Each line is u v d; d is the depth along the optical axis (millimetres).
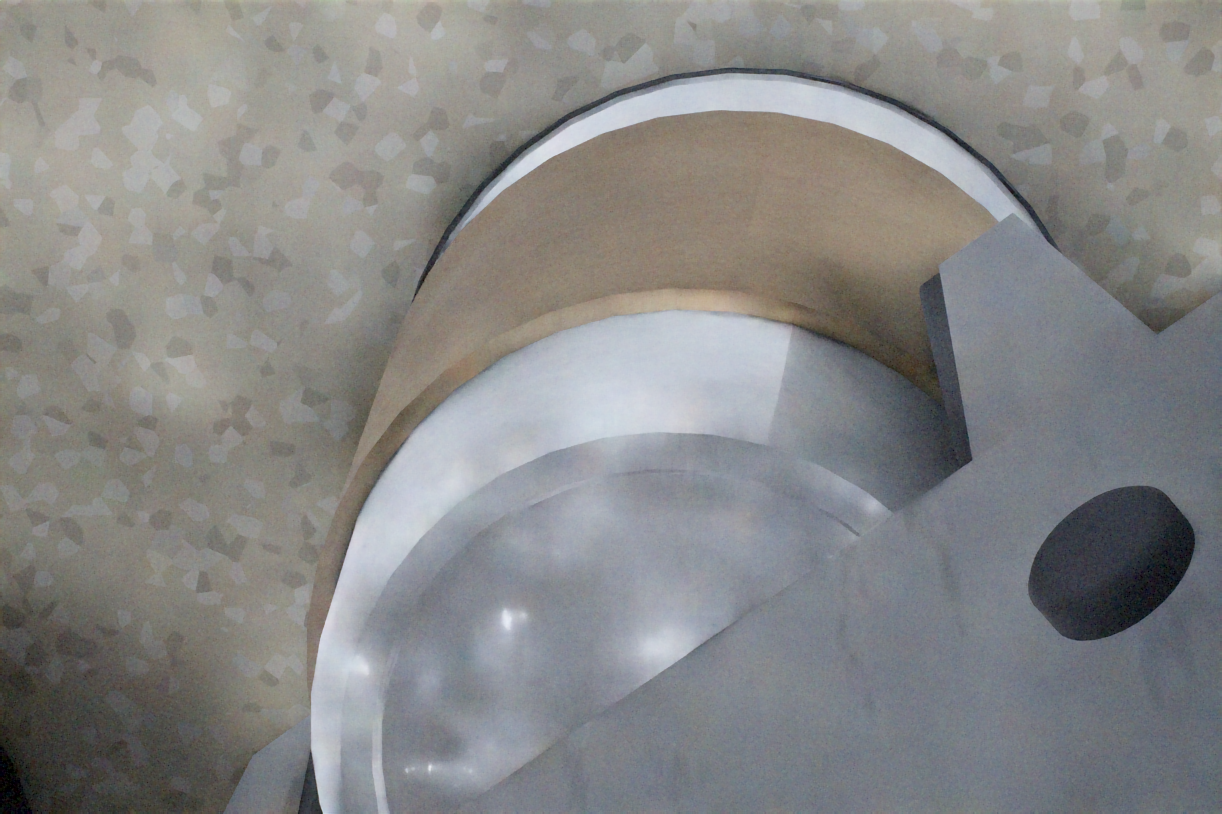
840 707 94
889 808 87
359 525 155
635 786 100
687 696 103
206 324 251
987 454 100
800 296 154
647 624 141
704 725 100
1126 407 95
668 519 140
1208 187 237
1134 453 93
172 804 266
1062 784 81
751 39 238
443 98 243
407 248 247
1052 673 86
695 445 138
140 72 245
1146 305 240
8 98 247
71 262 251
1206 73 234
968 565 95
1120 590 84
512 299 163
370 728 143
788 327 153
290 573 257
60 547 259
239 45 243
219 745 263
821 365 148
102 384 254
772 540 139
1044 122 237
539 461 139
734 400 139
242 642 260
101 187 249
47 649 263
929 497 101
